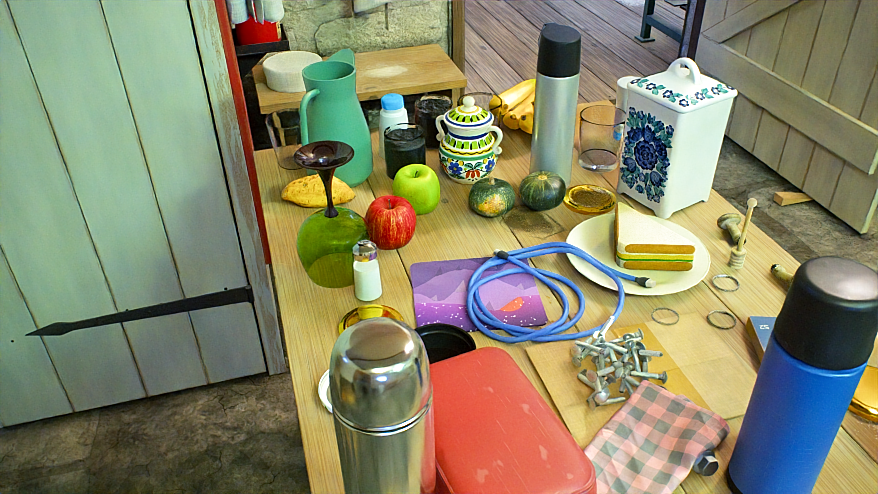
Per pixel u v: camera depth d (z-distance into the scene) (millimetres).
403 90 2391
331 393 559
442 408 731
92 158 1475
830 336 577
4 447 1751
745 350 896
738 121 2871
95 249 1592
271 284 2140
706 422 768
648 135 1100
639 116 1103
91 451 1739
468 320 947
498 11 4370
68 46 1348
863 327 568
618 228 1028
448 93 2510
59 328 1665
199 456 1716
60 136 1434
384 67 2531
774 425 648
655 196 1131
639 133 1115
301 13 2533
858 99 2289
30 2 1292
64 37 1338
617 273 1009
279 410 1828
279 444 1741
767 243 1079
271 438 1756
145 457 1718
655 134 1087
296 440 1750
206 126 1505
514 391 747
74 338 1696
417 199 1130
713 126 1083
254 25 1772
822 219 2483
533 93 1420
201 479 1663
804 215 2502
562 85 1094
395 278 1028
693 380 850
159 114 1464
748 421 682
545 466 671
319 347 915
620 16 4248
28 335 1652
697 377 854
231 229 1653
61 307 1642
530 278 1017
